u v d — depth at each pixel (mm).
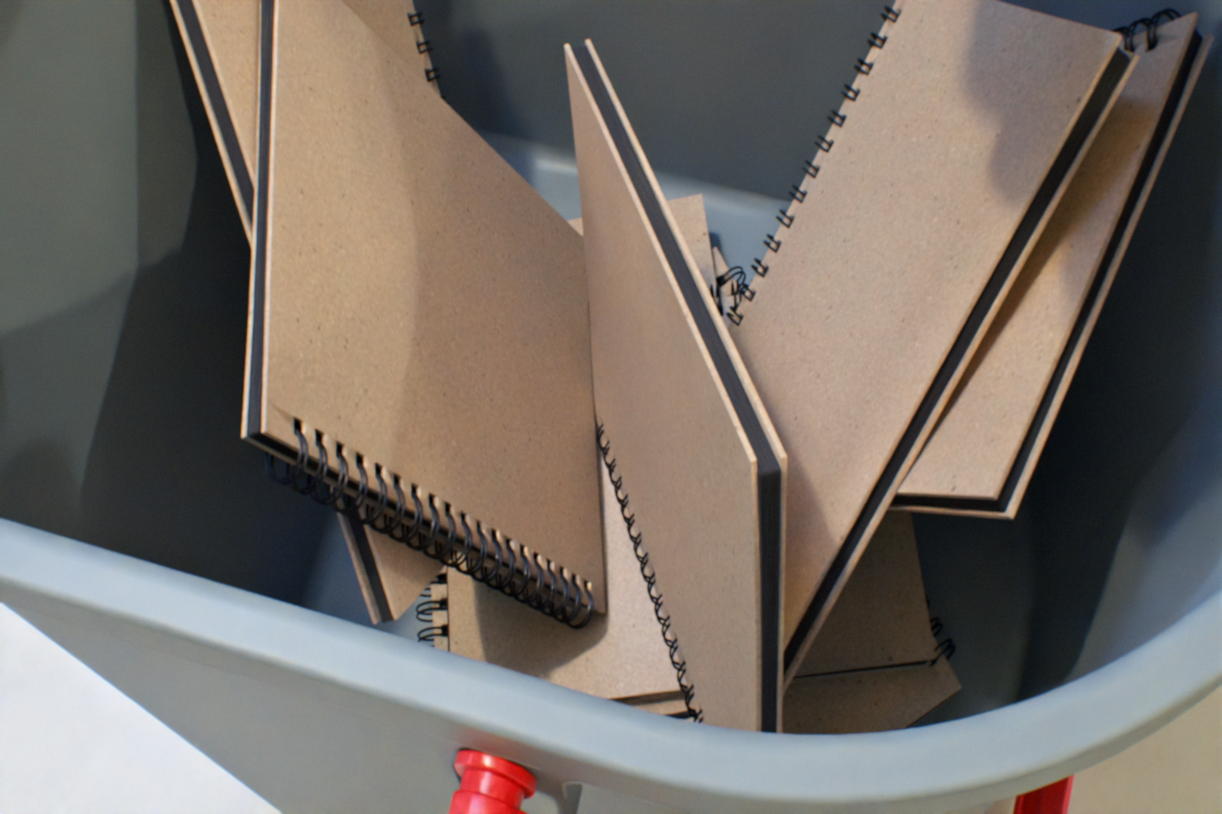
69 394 358
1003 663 501
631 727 234
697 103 546
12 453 338
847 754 231
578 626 466
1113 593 404
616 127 393
